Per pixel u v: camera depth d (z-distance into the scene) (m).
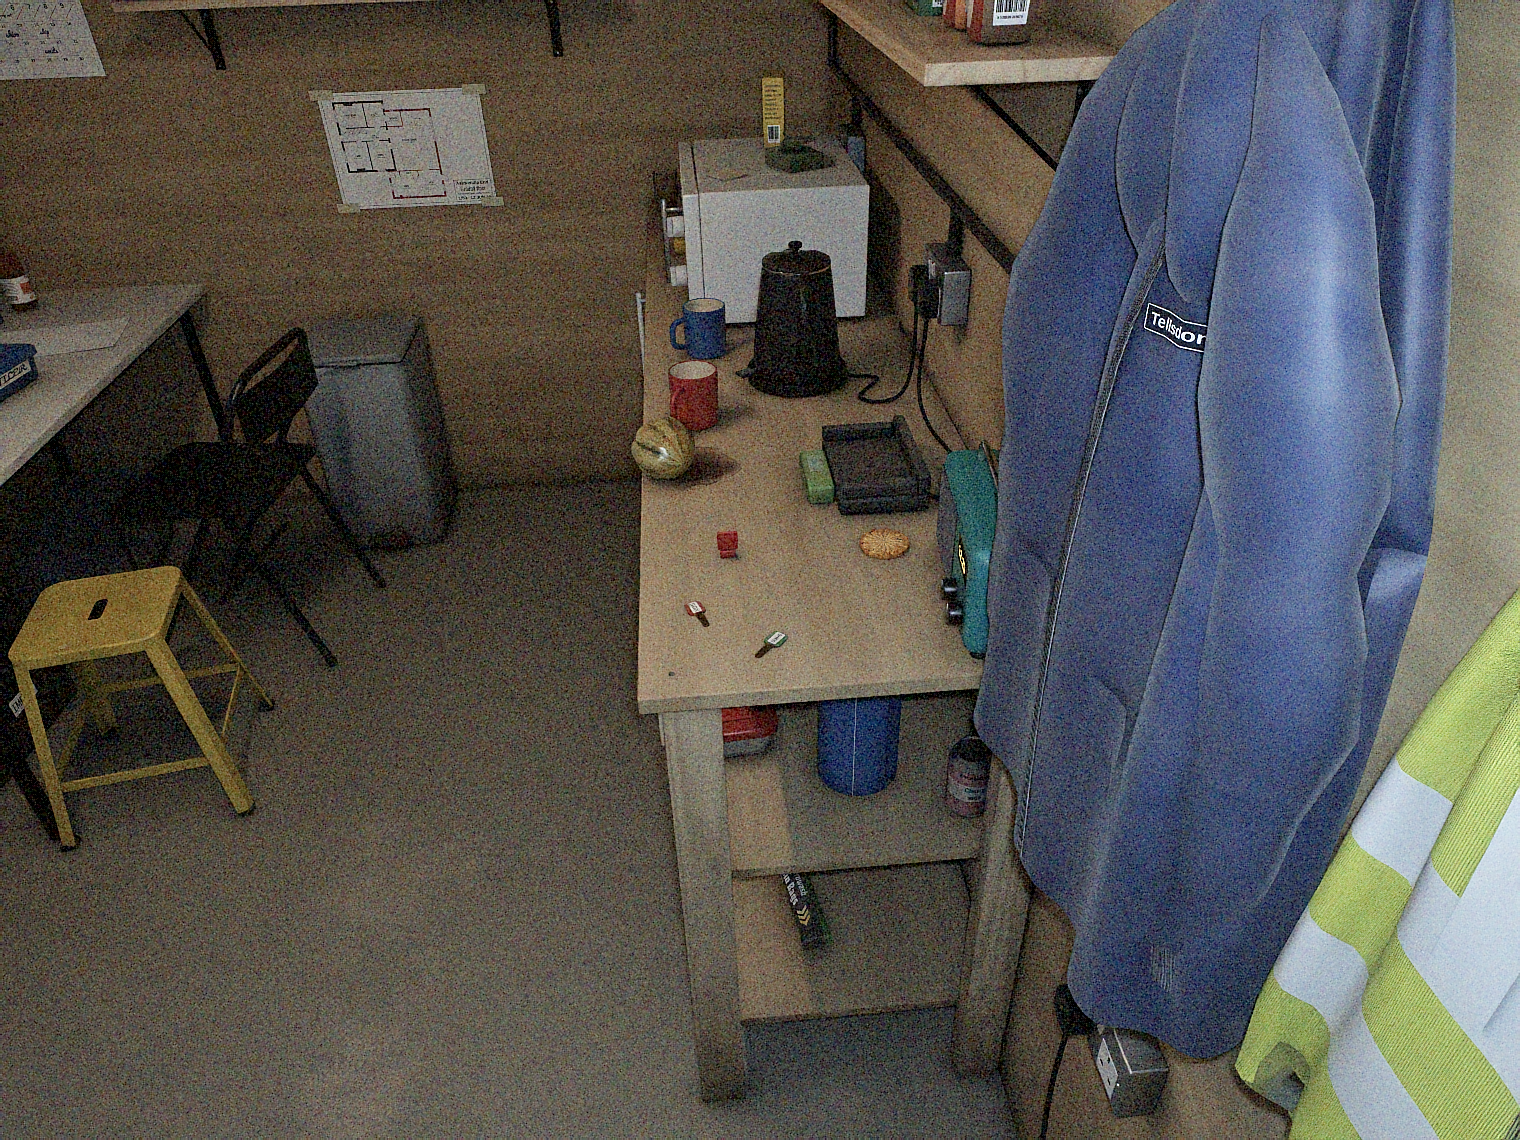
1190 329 0.634
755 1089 1.705
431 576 2.974
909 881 1.855
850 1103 1.682
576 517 3.226
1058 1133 1.420
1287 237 0.504
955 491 1.244
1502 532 0.562
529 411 3.257
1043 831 0.925
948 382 1.742
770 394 1.827
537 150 2.825
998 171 1.395
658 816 2.200
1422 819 0.542
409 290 3.010
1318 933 0.612
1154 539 0.709
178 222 2.850
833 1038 1.775
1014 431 0.905
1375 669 0.597
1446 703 0.510
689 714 1.208
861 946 1.746
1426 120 0.528
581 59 2.709
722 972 1.494
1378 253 0.562
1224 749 0.633
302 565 3.037
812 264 1.727
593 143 2.828
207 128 2.725
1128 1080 1.044
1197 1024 0.779
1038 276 0.820
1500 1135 0.474
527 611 2.822
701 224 1.965
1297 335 0.508
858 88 2.386
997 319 1.444
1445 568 0.607
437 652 2.682
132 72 2.637
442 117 2.756
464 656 2.666
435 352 3.122
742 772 1.591
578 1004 1.840
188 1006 1.855
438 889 2.056
